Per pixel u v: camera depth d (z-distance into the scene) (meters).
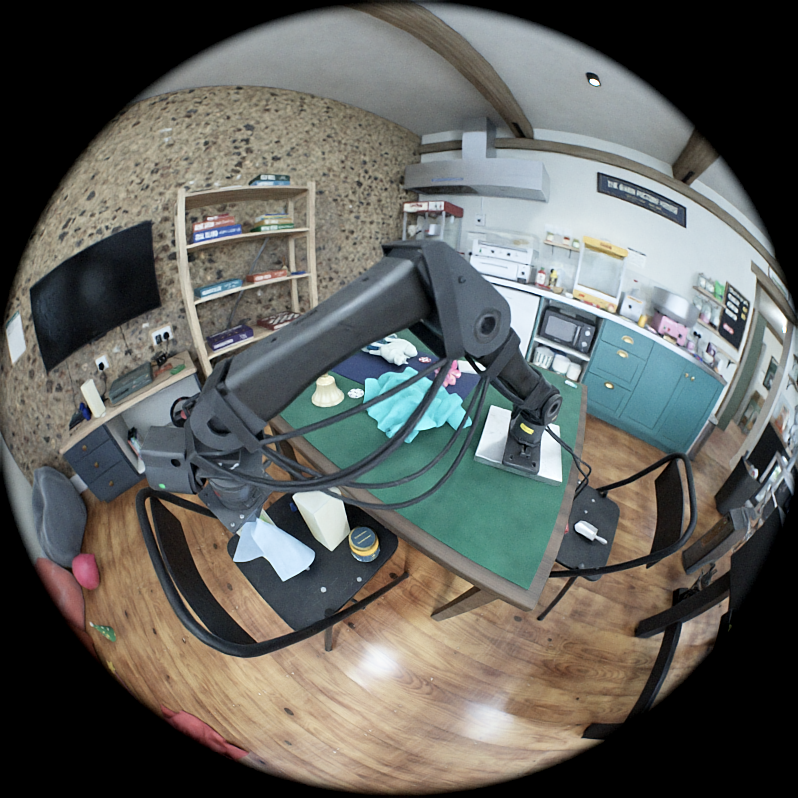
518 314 1.876
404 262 0.167
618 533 0.880
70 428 0.494
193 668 0.258
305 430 0.197
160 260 0.904
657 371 1.215
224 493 0.205
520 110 0.848
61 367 0.457
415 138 1.830
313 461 0.438
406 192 2.228
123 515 0.717
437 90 0.853
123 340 0.889
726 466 0.969
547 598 0.693
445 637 0.612
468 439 0.256
